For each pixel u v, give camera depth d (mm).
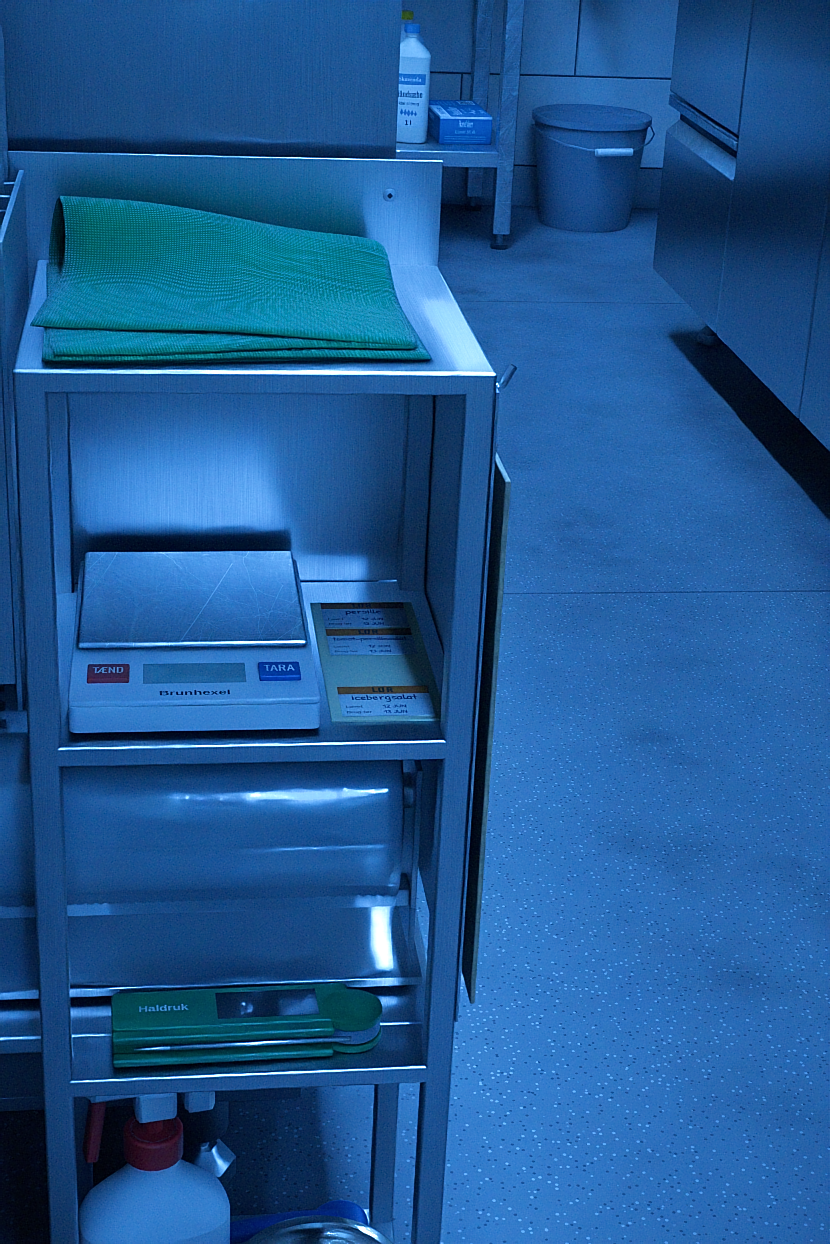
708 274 3319
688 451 3110
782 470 3046
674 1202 1473
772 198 2970
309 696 991
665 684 2310
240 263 1002
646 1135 1544
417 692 1044
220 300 976
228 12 1064
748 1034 1674
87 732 982
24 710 1225
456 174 4741
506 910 1838
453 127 4306
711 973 1757
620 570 2634
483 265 4203
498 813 2008
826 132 2728
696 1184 1493
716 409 3324
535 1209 1459
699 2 3356
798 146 2847
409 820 1156
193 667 1016
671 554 2696
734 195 3165
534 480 2950
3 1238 1405
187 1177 1153
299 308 976
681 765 2123
